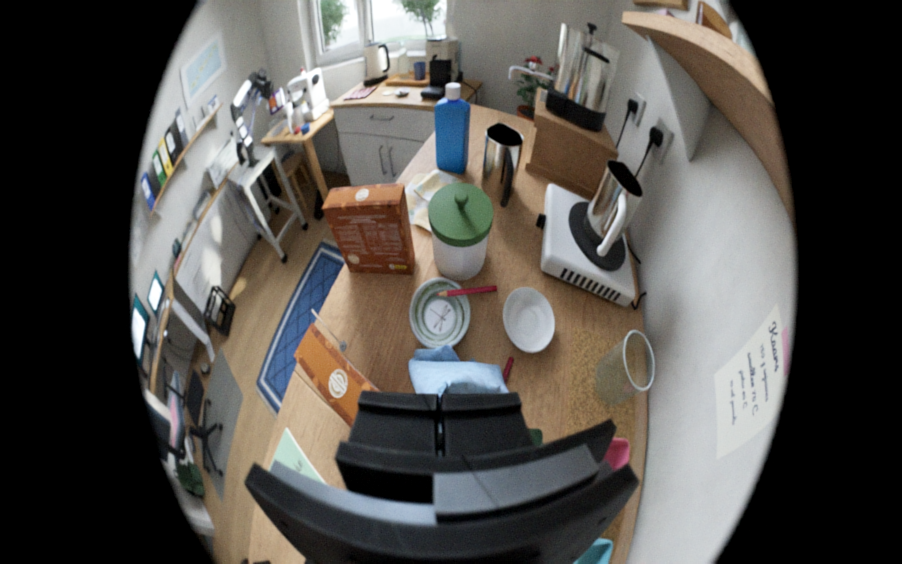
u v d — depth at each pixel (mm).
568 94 410
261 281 1325
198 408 536
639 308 356
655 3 196
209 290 915
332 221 280
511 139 447
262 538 95
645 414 250
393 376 287
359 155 1162
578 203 409
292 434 217
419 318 322
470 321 336
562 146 467
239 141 911
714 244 163
